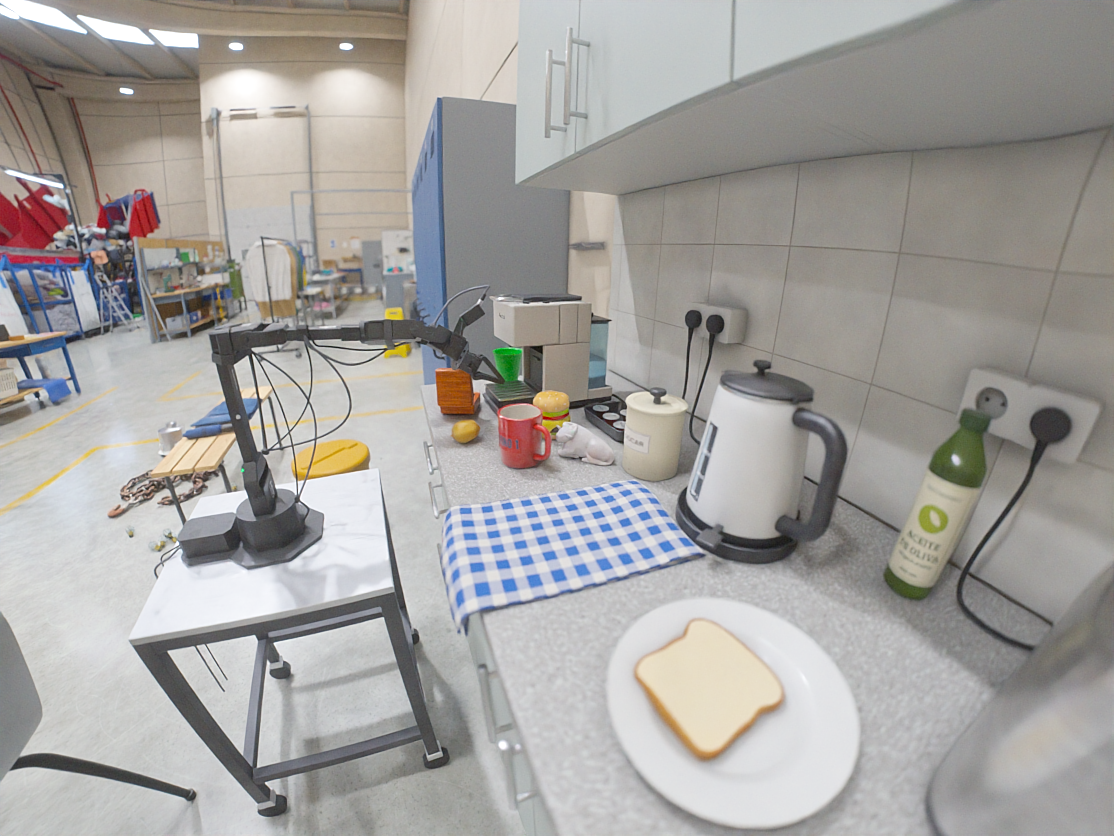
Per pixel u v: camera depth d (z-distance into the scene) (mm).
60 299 6255
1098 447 311
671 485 671
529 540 516
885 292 528
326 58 11249
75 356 5358
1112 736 134
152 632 506
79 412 3029
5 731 452
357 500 924
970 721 268
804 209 629
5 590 1198
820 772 240
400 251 10497
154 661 513
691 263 916
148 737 838
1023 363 372
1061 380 337
